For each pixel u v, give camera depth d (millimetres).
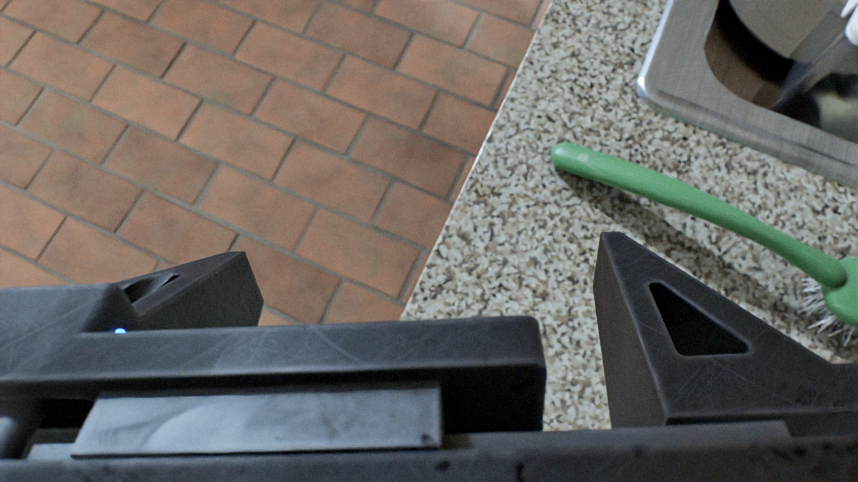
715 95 443
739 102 441
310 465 54
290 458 55
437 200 1399
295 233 1375
